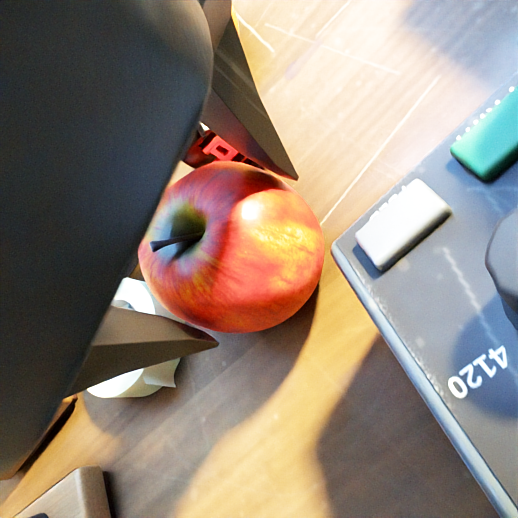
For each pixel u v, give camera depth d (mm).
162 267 168
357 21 220
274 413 198
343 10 226
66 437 264
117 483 236
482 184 105
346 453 178
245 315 165
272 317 171
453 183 110
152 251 161
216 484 206
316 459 184
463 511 155
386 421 173
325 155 213
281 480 190
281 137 230
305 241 166
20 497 272
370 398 178
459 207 106
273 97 238
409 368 99
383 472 170
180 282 164
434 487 161
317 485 182
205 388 220
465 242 102
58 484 232
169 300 171
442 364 93
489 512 152
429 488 161
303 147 221
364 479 173
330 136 214
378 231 114
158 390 236
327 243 202
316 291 200
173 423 226
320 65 226
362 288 115
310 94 226
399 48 205
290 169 166
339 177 206
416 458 165
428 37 199
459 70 188
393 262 111
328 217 205
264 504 192
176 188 176
